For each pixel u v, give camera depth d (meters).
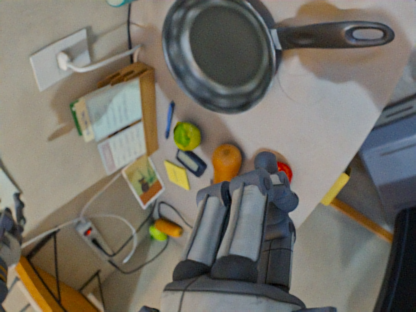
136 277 0.988
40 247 0.508
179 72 0.419
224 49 0.366
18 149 0.362
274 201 0.161
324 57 0.288
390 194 0.871
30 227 0.461
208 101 0.419
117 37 0.455
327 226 1.285
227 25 0.337
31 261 0.493
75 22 0.345
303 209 0.480
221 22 0.339
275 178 0.148
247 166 0.505
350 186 1.299
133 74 0.471
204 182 0.638
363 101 0.288
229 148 0.470
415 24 0.182
